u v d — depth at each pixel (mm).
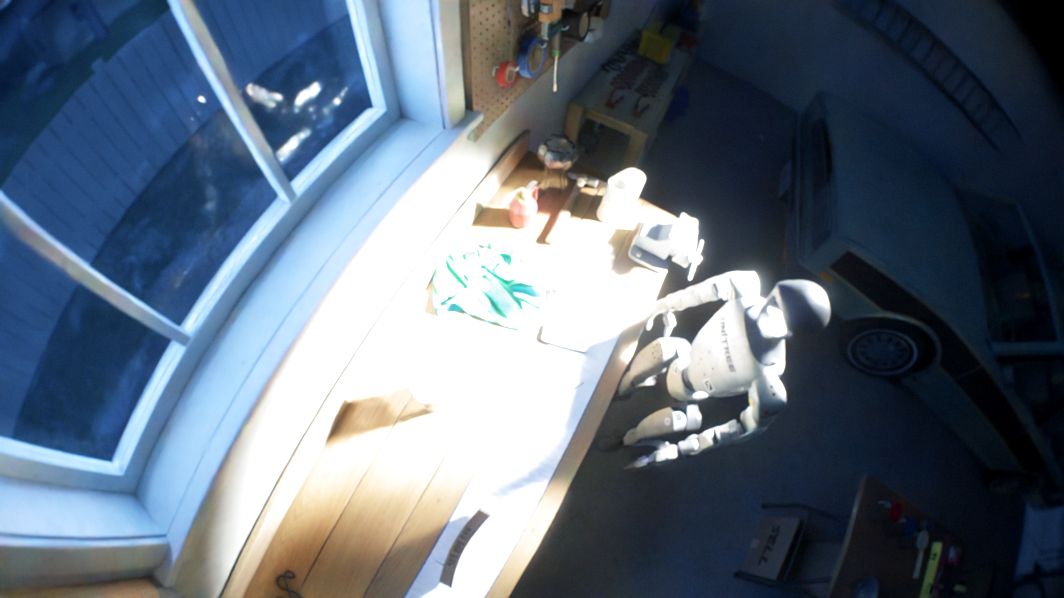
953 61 1185
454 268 1105
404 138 773
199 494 513
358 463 919
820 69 2351
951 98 1445
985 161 1551
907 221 1331
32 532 201
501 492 908
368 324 935
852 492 1690
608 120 1474
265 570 805
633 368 1411
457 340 1034
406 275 1000
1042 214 1158
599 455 1777
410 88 705
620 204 1092
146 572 436
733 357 806
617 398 1827
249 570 766
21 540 176
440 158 761
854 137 1579
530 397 988
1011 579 1164
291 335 614
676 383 1129
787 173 2020
